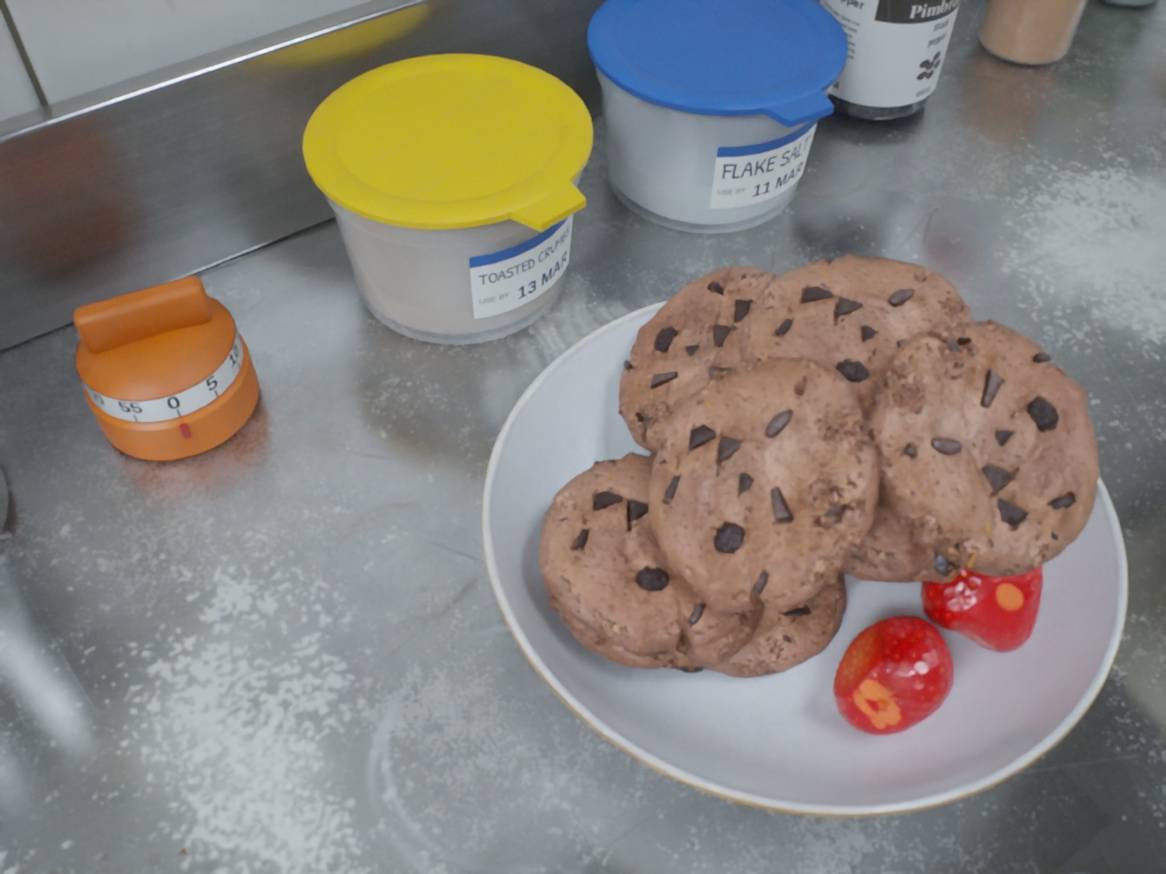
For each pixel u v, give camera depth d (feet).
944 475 1.020
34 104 1.471
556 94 1.559
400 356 1.589
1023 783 1.173
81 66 1.474
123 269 1.620
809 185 1.852
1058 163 1.895
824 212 1.805
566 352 1.366
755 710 1.192
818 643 1.209
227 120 1.559
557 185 1.425
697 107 1.546
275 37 1.542
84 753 1.194
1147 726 1.215
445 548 1.371
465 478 1.443
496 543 1.191
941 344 1.061
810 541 1.010
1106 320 1.640
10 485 1.435
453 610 1.313
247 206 1.675
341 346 1.602
